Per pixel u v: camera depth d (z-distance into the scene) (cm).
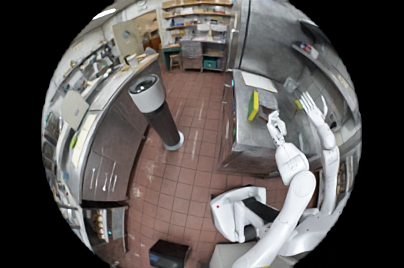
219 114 164.3
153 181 116.8
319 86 33.6
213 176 121.0
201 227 90.0
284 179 20.8
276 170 88.7
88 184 40.1
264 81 68.7
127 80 76.0
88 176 42.3
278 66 59.6
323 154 19.8
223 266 28.4
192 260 59.4
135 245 61.6
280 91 64.8
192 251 69.4
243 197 82.2
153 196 107.4
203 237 82.2
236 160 69.0
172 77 220.3
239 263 9.8
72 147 38.1
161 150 136.8
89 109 60.6
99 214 44.7
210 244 76.0
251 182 115.1
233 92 67.9
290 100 60.5
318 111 23.5
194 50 171.3
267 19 24.4
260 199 58.4
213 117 161.2
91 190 41.7
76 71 75.1
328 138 17.4
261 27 33.9
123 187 89.9
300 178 16.0
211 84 202.2
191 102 176.9
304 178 15.0
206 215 97.9
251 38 46.7
